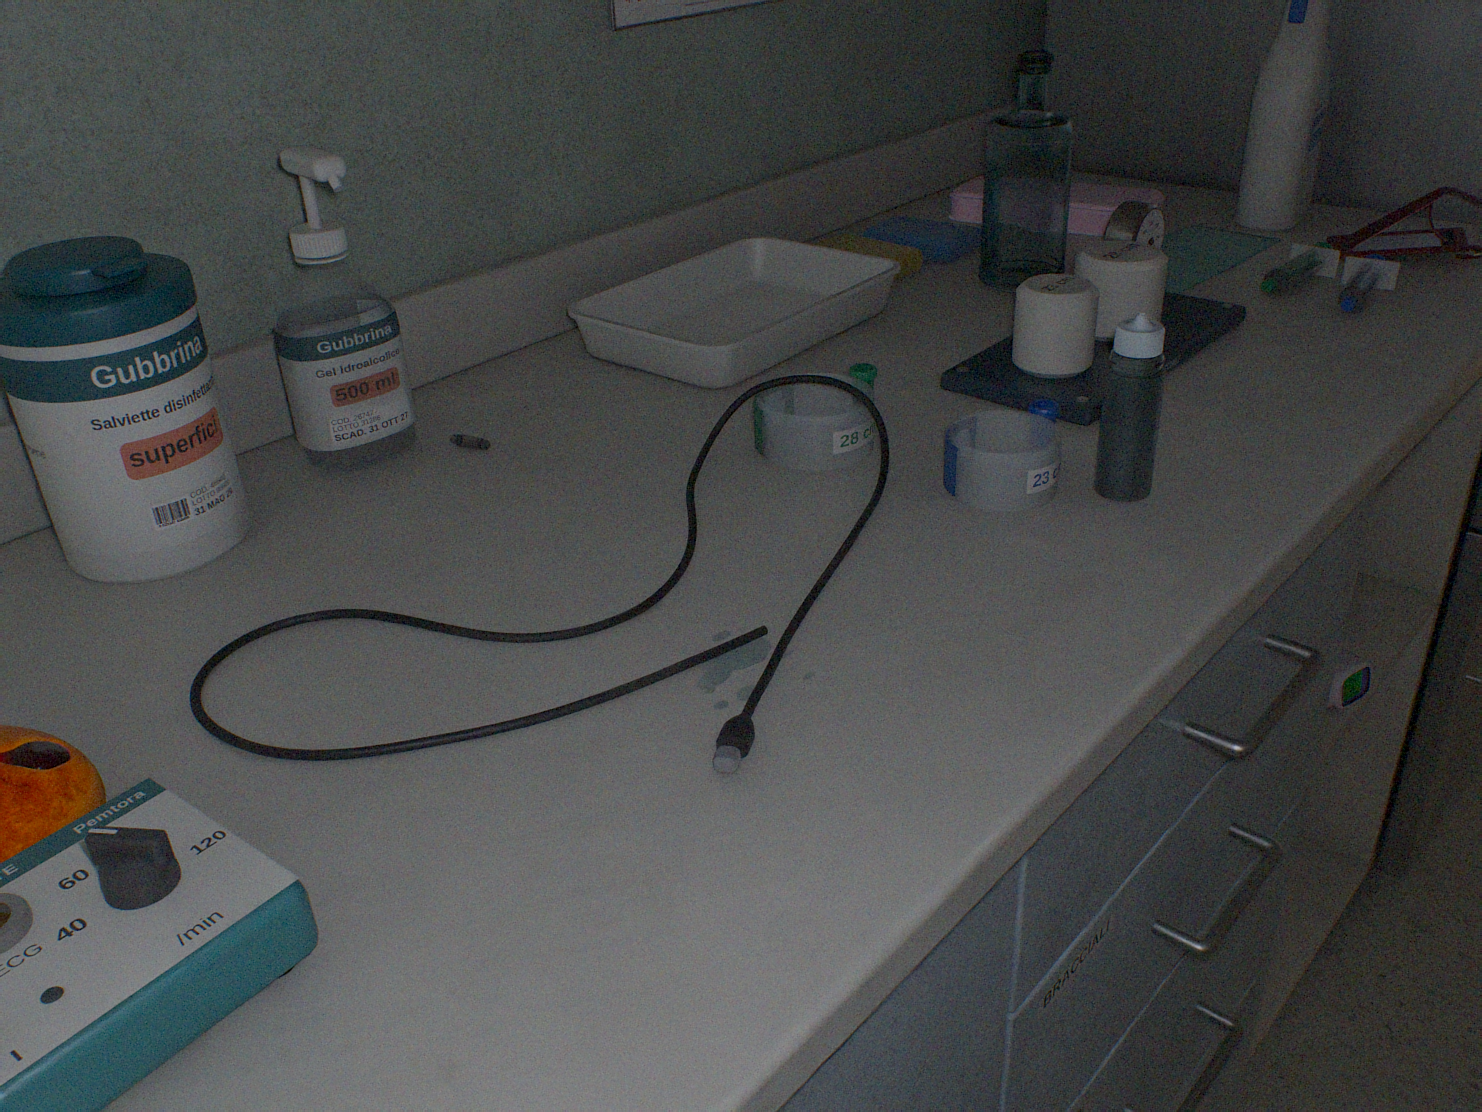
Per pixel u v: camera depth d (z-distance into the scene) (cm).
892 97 134.5
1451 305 104.2
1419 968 158.6
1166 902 84.1
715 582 70.6
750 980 46.0
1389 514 139.0
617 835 53.0
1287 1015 153.3
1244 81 134.8
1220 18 133.9
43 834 50.6
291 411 84.1
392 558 74.5
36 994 41.6
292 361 80.9
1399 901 168.4
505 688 62.6
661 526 76.6
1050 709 59.3
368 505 80.6
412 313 95.1
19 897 44.8
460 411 93.4
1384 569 141.8
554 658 64.7
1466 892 169.3
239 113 82.9
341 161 75.7
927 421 88.3
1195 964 95.6
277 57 83.7
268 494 82.6
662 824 53.5
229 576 73.4
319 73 86.2
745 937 47.8
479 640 66.4
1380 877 172.3
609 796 55.2
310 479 84.3
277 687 63.5
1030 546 72.6
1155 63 140.2
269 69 83.5
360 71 88.4
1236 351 97.3
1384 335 99.0
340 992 46.3
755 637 65.0
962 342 101.4
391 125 91.4
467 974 46.8
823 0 121.9
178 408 70.4
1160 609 66.3
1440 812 168.6
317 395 81.7
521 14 96.8
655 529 76.3
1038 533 73.9
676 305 109.6
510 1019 45.0
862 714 59.5
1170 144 142.7
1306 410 87.3
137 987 41.7
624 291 104.7
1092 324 89.0
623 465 84.2
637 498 79.9
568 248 104.8
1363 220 126.4
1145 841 76.3
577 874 51.1
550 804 54.9
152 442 69.8
